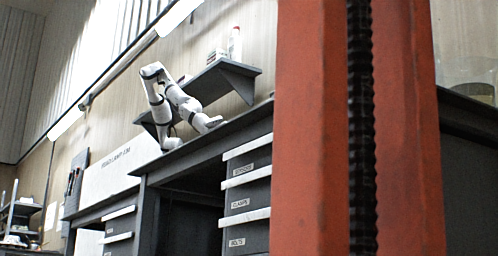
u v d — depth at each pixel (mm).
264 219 1376
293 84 382
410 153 399
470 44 1785
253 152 1488
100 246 4440
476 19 1784
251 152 1497
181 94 2494
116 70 5252
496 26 1712
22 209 6914
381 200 413
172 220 2401
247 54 3076
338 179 343
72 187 5593
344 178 346
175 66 3966
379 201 415
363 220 370
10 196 9033
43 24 10068
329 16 374
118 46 5373
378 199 416
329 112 352
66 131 6545
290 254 345
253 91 2885
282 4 417
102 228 3421
